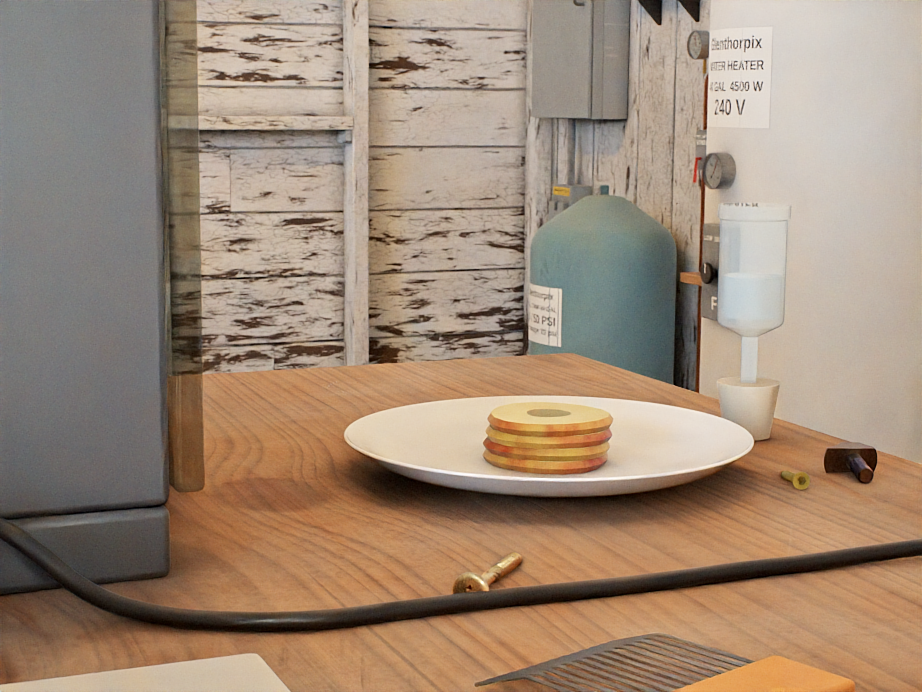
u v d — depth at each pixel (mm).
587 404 879
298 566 631
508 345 5220
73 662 521
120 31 577
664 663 524
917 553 642
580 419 774
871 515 717
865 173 2857
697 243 4302
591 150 4841
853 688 466
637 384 1049
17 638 544
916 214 2885
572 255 4140
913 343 2922
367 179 4850
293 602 586
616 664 489
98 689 467
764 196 2931
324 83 4858
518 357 1157
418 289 5071
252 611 554
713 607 583
